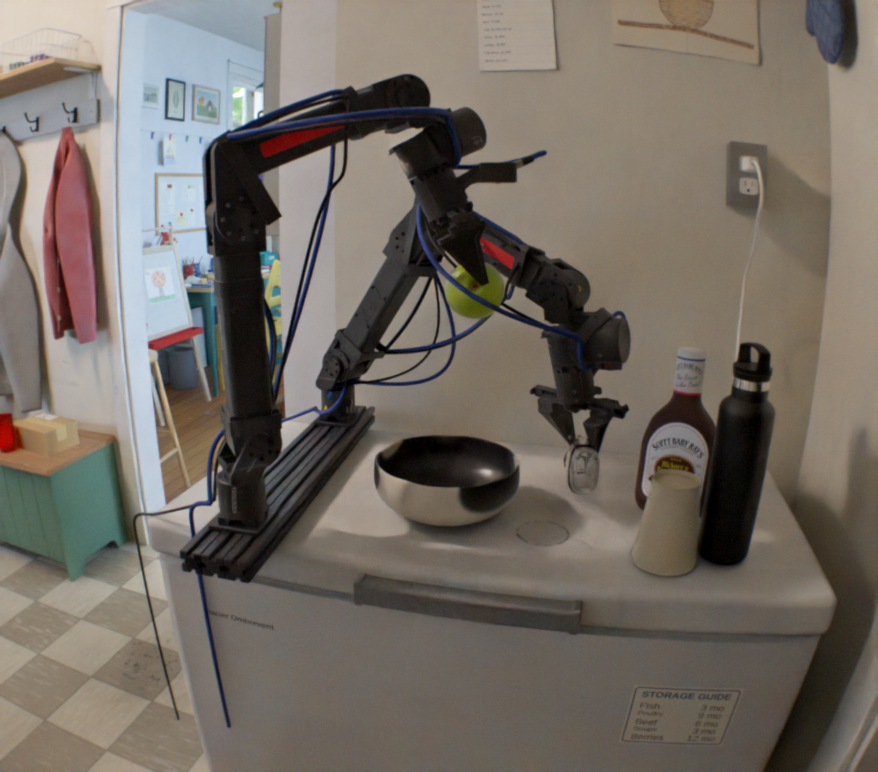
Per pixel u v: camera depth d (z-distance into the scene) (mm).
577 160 1120
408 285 1069
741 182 1005
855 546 813
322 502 947
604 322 880
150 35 3975
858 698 652
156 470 2440
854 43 793
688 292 1123
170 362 4514
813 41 930
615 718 759
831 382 1001
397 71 1163
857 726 628
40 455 2091
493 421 1285
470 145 808
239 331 734
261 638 876
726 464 715
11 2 2027
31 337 2286
